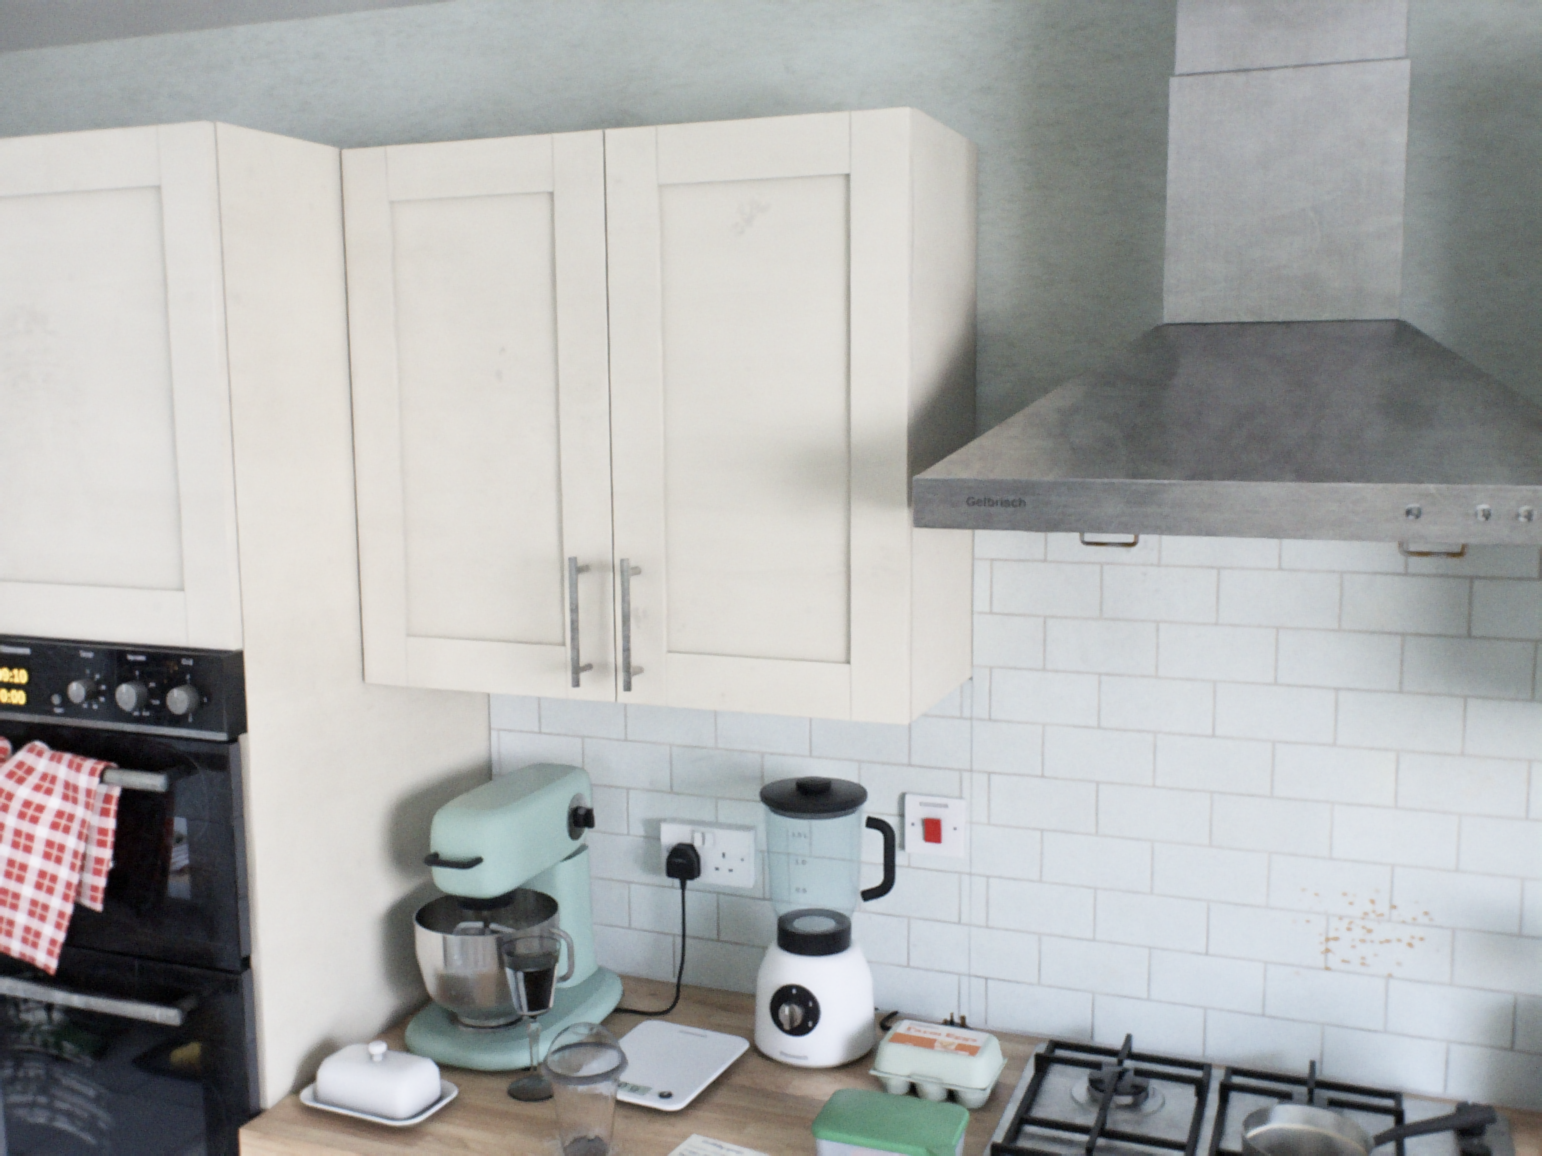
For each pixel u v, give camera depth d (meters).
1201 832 2.022
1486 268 1.824
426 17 2.304
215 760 1.860
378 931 2.156
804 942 2.045
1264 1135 1.679
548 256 1.919
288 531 1.940
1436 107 1.822
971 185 1.999
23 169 1.881
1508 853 1.887
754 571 1.870
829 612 1.841
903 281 1.748
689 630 1.912
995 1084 1.973
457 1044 2.051
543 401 1.947
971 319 2.028
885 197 1.743
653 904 2.343
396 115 2.345
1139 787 2.045
